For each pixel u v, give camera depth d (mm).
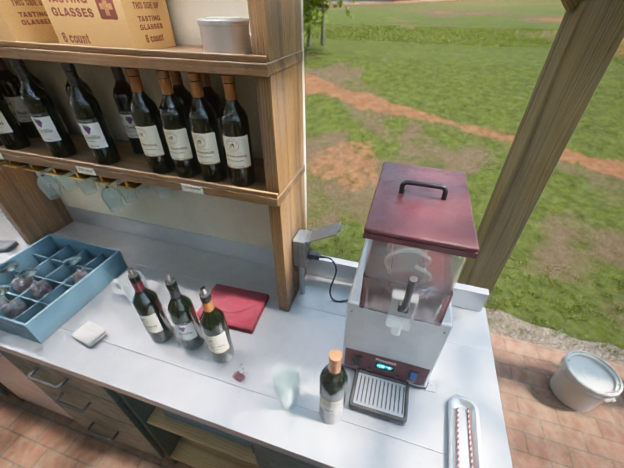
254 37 654
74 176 1077
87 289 1207
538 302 2386
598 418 1725
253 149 1073
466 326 1142
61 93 1180
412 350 852
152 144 919
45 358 1035
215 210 1301
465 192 753
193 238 1452
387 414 870
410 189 763
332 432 860
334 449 828
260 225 1274
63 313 1132
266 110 742
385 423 879
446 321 765
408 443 840
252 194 883
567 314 2297
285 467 947
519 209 1299
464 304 1196
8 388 1687
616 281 2572
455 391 952
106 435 1528
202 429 1237
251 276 1345
